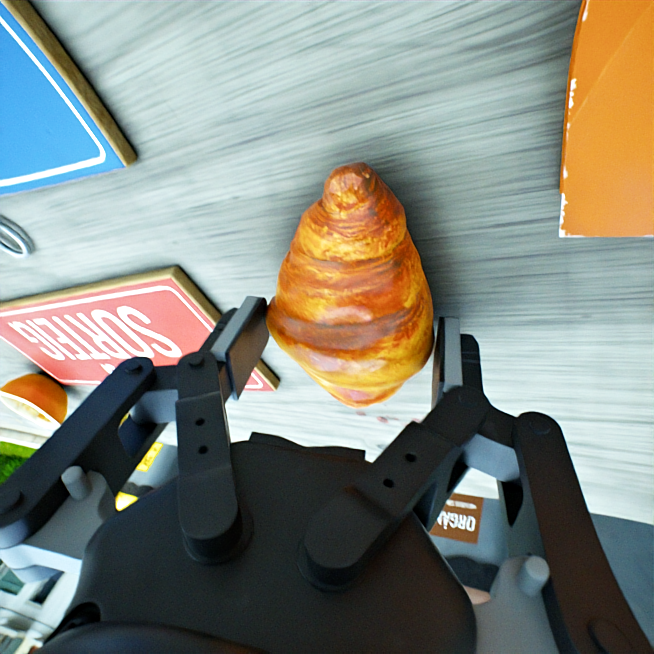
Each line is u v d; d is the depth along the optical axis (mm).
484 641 84
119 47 130
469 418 120
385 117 122
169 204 177
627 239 126
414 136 123
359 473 107
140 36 126
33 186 183
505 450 119
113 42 130
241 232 176
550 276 145
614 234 104
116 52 132
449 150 123
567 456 109
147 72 134
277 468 109
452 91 111
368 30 106
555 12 93
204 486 95
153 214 185
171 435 430
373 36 107
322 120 129
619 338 155
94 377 348
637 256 129
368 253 127
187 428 111
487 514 1381
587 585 85
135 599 84
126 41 128
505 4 94
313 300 141
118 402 125
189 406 117
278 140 138
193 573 88
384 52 109
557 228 131
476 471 274
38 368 410
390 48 108
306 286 140
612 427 196
